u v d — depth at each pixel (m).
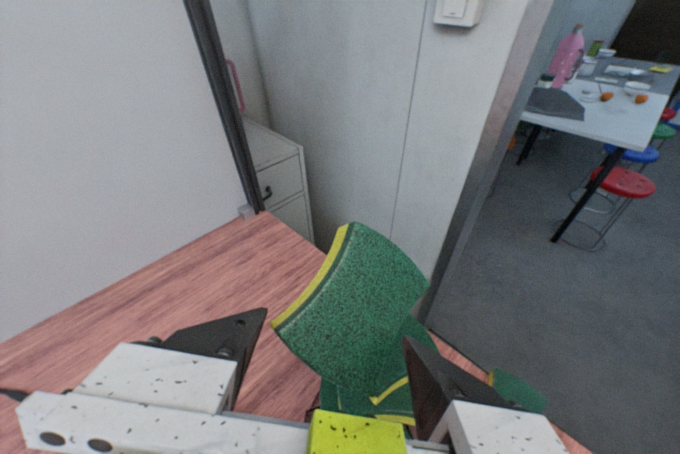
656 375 1.259
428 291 1.100
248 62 1.117
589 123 1.495
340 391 0.287
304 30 0.885
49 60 0.357
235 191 0.654
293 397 0.403
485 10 0.537
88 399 0.082
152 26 0.412
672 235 1.910
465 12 0.533
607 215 2.066
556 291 1.586
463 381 0.135
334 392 0.312
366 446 0.079
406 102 0.757
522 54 0.526
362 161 1.001
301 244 0.625
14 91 0.348
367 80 0.811
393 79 0.750
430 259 1.006
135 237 0.539
